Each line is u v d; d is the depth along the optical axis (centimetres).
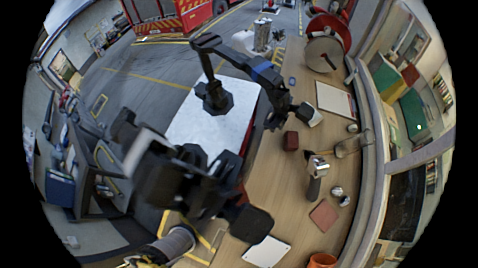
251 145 140.9
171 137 69.2
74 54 193.4
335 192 37.1
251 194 43.0
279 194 42.4
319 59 65.4
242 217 11.8
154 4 188.7
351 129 50.8
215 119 74.4
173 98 175.7
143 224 90.8
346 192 39.0
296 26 301.0
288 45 89.1
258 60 33.3
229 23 300.8
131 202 102.6
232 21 308.6
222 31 274.1
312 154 41.8
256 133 147.6
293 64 77.0
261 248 30.7
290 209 39.1
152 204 8.3
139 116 162.6
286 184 44.1
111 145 138.4
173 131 71.1
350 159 46.2
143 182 8.9
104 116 165.5
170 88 185.8
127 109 27.0
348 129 52.4
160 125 154.7
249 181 45.5
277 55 219.4
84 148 57.8
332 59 61.3
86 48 251.0
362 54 63.8
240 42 192.5
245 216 11.8
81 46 216.3
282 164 48.1
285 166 47.6
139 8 197.6
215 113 75.3
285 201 40.9
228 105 77.7
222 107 75.9
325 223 33.2
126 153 12.6
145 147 11.5
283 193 42.5
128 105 174.2
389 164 28.0
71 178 32.3
